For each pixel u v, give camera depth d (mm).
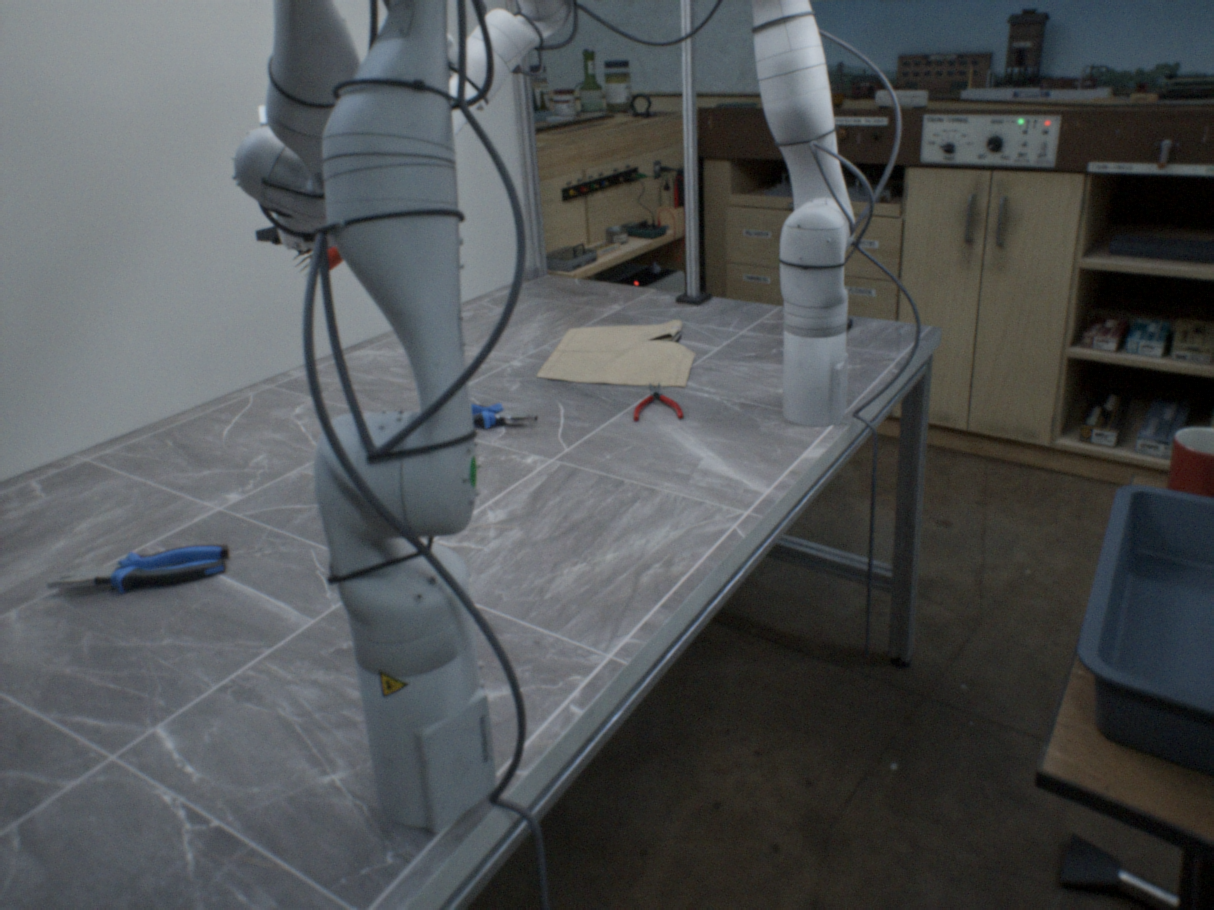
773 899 1525
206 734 847
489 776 761
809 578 2339
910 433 1838
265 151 850
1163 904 1491
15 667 955
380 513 623
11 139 1285
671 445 1347
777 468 1268
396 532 654
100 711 885
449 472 643
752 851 1608
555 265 2361
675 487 1228
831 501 2692
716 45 3552
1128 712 808
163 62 1436
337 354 636
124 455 1400
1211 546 1055
